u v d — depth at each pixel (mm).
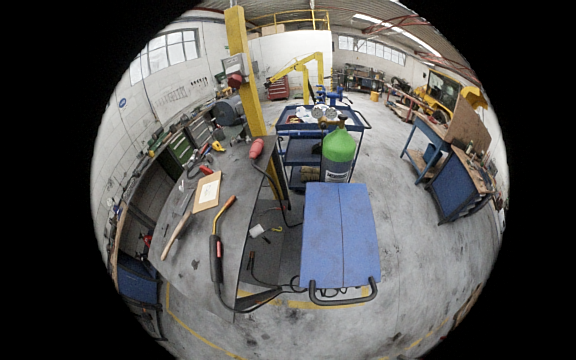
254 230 722
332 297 815
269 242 950
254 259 891
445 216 896
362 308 705
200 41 947
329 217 579
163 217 426
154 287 507
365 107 3344
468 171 490
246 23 1894
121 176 509
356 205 603
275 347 502
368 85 4384
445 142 781
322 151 651
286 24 3073
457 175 705
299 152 1208
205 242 362
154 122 1026
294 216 1333
